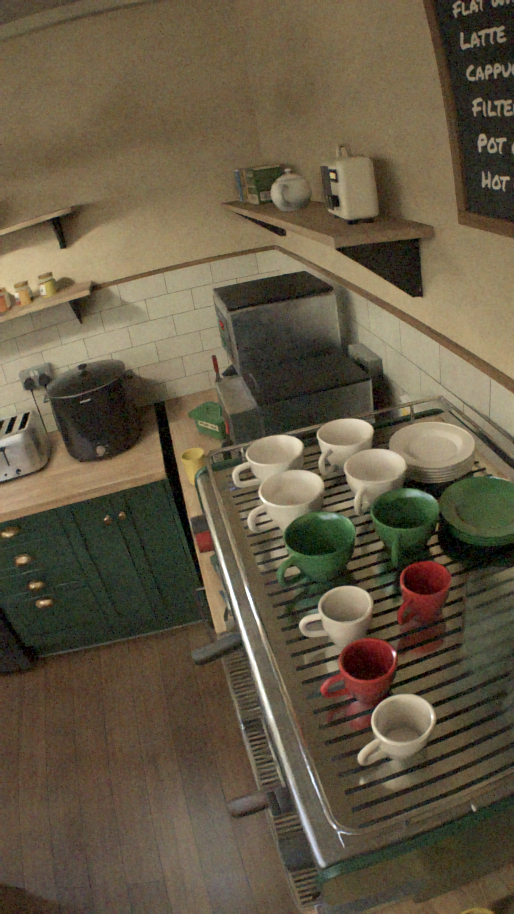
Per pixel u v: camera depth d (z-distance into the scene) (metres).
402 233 1.009
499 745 0.481
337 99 1.205
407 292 1.168
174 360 2.463
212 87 1.870
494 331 0.938
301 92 1.416
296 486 0.865
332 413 1.427
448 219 0.955
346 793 0.471
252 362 1.610
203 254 2.259
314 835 0.438
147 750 1.997
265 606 0.713
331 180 1.085
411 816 0.400
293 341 1.607
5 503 1.997
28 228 1.994
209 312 2.391
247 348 1.584
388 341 1.429
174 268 2.246
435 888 0.586
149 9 1.589
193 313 2.375
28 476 2.148
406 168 1.031
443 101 0.765
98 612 2.340
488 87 0.642
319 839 0.433
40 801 1.775
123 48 1.673
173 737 2.046
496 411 0.999
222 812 1.728
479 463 0.907
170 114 1.897
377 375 1.532
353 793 0.470
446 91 0.741
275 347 1.603
